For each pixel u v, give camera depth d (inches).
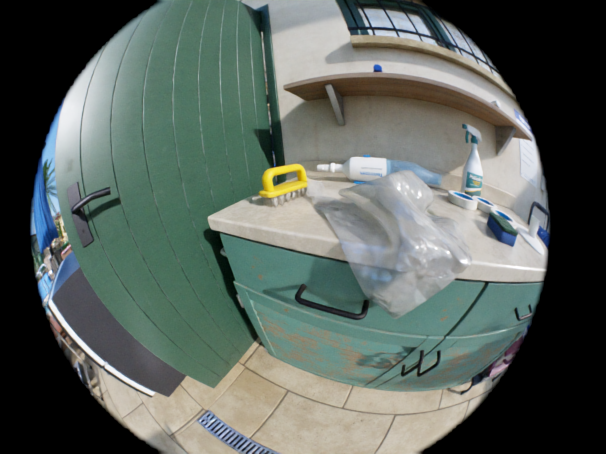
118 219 9.67
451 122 12.40
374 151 21.84
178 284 16.74
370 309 9.62
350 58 15.42
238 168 23.63
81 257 5.44
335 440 8.94
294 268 11.37
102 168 7.00
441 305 6.60
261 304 16.43
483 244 5.26
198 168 17.61
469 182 11.77
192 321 18.41
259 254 12.64
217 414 14.43
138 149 10.21
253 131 24.68
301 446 8.51
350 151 23.78
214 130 18.19
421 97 12.66
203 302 20.37
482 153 10.59
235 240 13.50
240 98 20.22
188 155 15.92
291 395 20.57
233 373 25.06
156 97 9.56
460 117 10.80
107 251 8.55
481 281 4.54
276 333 18.94
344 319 11.31
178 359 15.03
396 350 10.32
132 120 8.32
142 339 10.78
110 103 4.86
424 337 8.01
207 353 20.37
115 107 5.71
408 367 10.46
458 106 9.29
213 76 14.62
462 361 5.91
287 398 19.94
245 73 19.06
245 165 24.81
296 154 28.56
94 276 6.76
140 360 12.80
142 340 10.74
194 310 18.87
